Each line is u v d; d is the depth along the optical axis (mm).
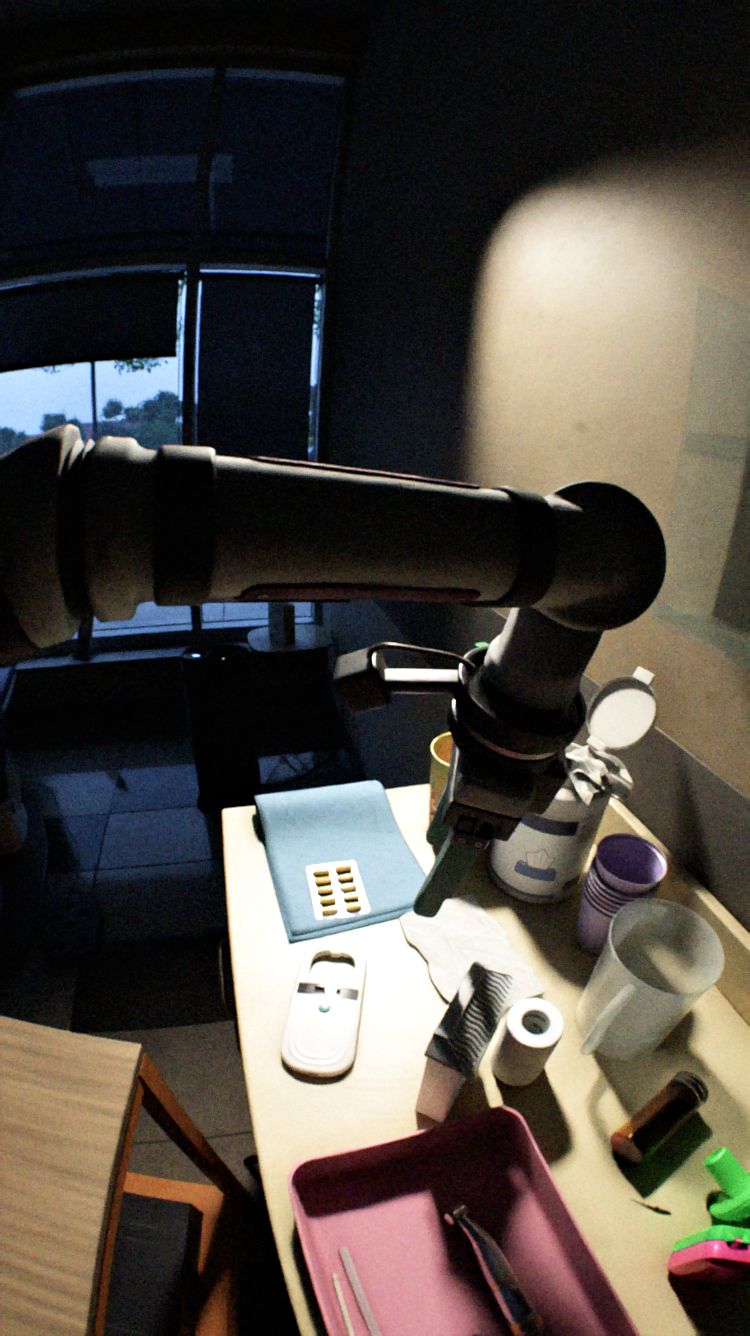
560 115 478
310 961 446
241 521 128
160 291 1805
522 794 249
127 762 2081
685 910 478
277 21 1109
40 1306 148
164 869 1572
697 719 489
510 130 596
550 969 460
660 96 320
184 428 2077
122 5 783
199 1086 956
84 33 842
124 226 2294
